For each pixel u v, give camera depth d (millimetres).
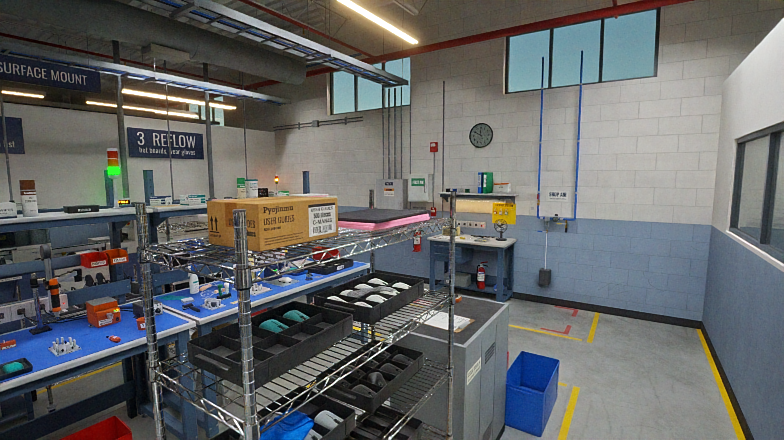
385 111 6301
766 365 2207
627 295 4613
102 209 2432
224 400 2671
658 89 4241
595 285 4803
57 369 1732
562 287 5027
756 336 2422
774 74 2391
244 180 3104
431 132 5873
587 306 4873
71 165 5013
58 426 2313
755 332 2448
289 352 1008
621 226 4580
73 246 4615
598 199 4691
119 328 2187
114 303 2268
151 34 4077
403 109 6108
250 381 779
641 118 4359
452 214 1616
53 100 7172
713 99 3979
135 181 5697
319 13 5951
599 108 4587
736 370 2789
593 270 4799
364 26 6368
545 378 3005
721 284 3461
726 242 3389
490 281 5531
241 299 756
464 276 5480
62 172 4935
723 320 3289
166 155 6048
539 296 5201
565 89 4775
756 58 2790
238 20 3312
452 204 1611
